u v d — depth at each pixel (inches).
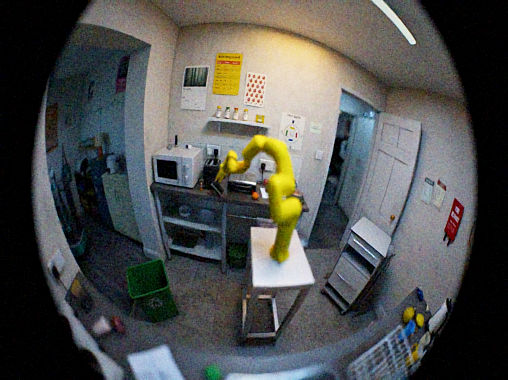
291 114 58.42
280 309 53.39
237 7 33.58
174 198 70.02
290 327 46.03
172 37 40.46
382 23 15.92
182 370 9.88
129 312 32.57
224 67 51.25
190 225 59.44
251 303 28.77
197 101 55.41
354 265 45.55
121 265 48.32
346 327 42.03
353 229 46.99
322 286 63.77
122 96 49.71
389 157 50.67
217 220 65.88
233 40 47.32
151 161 48.84
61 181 21.29
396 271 39.86
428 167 28.45
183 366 10.49
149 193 49.20
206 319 44.80
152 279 40.95
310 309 53.04
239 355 34.83
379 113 56.32
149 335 12.19
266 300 56.89
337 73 51.63
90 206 58.09
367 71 49.44
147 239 56.46
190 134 60.07
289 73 52.75
